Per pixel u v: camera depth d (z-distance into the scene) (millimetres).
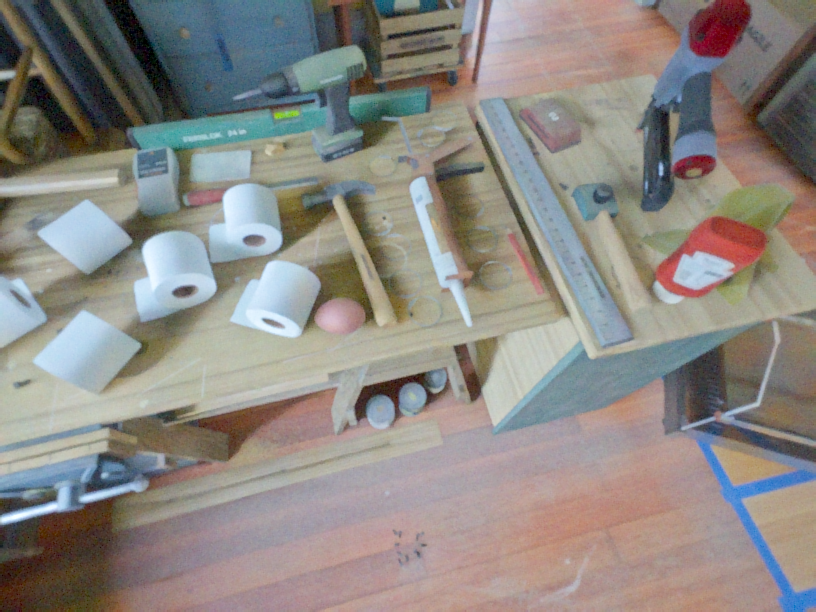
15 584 1210
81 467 603
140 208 776
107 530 1268
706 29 673
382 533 1266
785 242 784
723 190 841
